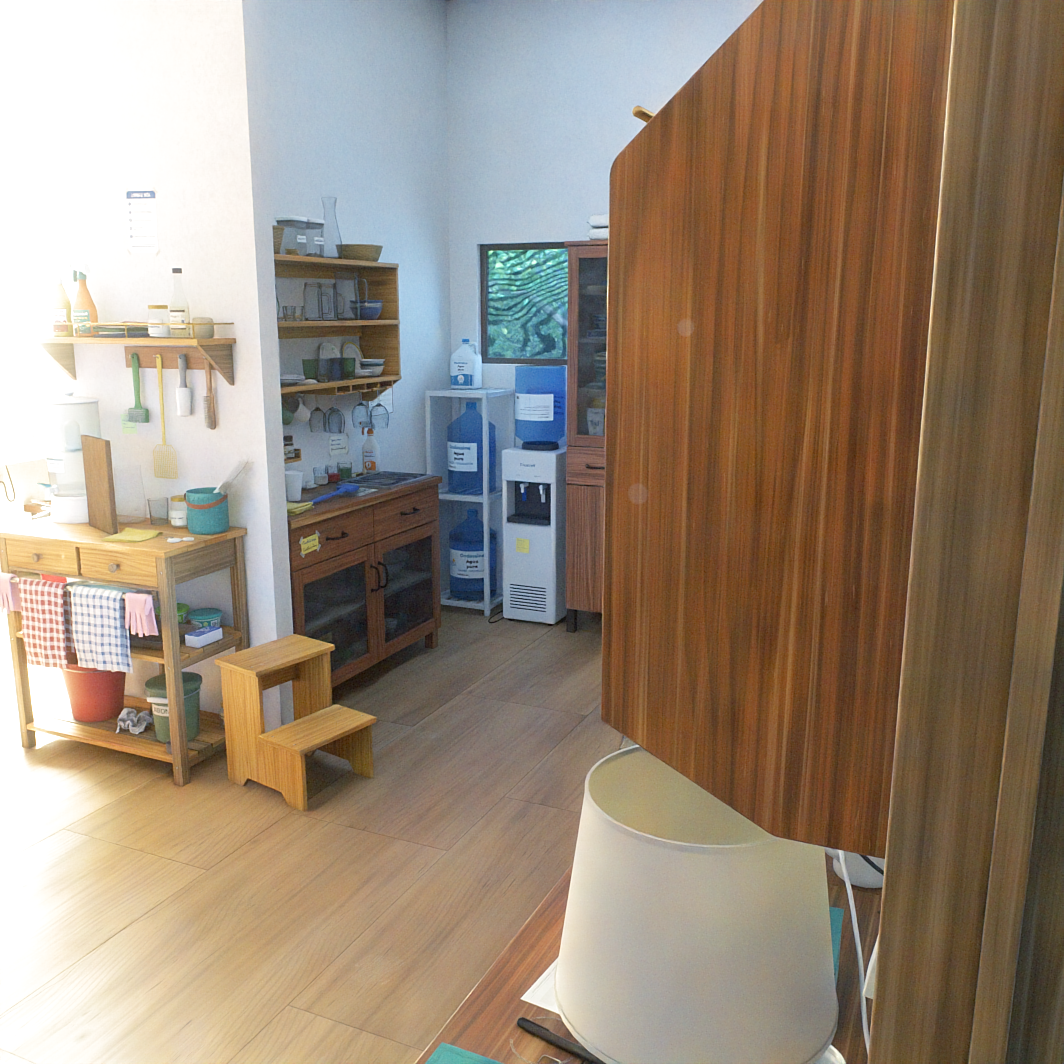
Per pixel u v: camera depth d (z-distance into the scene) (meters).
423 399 5.584
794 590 0.683
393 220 5.155
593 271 5.202
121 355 3.879
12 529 3.760
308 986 2.549
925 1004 0.520
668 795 0.955
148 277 3.751
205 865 3.106
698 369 0.681
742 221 0.650
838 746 0.692
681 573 0.714
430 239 5.500
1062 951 0.486
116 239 3.779
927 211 0.605
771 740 0.711
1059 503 0.438
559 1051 1.109
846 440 0.650
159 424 3.868
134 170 3.682
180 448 3.848
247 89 3.425
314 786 3.625
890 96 0.601
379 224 5.045
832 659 0.682
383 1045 2.343
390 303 4.858
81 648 3.591
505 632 5.359
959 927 0.505
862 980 1.148
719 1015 0.763
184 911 2.867
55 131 3.799
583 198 5.322
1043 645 0.452
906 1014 0.525
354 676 4.716
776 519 0.679
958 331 0.452
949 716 0.487
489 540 5.563
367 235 4.960
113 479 4.023
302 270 4.493
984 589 0.469
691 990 0.764
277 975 2.591
